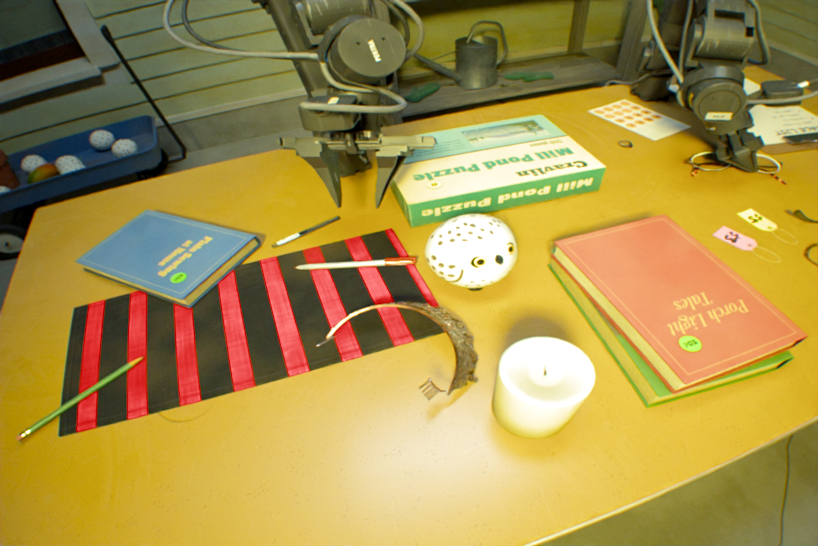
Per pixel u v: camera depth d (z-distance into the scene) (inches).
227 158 84.39
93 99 73.11
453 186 23.25
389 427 16.07
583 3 82.79
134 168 65.50
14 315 21.23
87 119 75.60
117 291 21.97
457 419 16.13
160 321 20.16
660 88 31.79
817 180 24.91
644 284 17.11
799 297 18.84
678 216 23.23
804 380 15.97
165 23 17.95
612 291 16.97
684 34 20.69
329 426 16.24
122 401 17.23
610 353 17.55
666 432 15.14
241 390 17.53
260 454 15.59
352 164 27.16
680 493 37.52
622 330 16.79
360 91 17.75
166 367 18.32
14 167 69.78
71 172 61.18
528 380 13.41
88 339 19.64
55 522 13.82
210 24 69.92
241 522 13.89
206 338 19.31
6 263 67.08
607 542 35.22
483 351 18.12
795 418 14.94
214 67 76.16
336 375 17.77
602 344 17.97
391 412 16.49
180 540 13.48
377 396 16.99
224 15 69.56
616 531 35.79
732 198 24.06
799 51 89.81
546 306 19.55
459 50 75.34
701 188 24.85
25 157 69.52
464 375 16.48
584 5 83.21
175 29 68.70
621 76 82.14
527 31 88.46
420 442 15.60
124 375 18.13
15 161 69.23
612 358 17.47
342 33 15.03
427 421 16.15
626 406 15.99
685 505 36.70
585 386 12.79
